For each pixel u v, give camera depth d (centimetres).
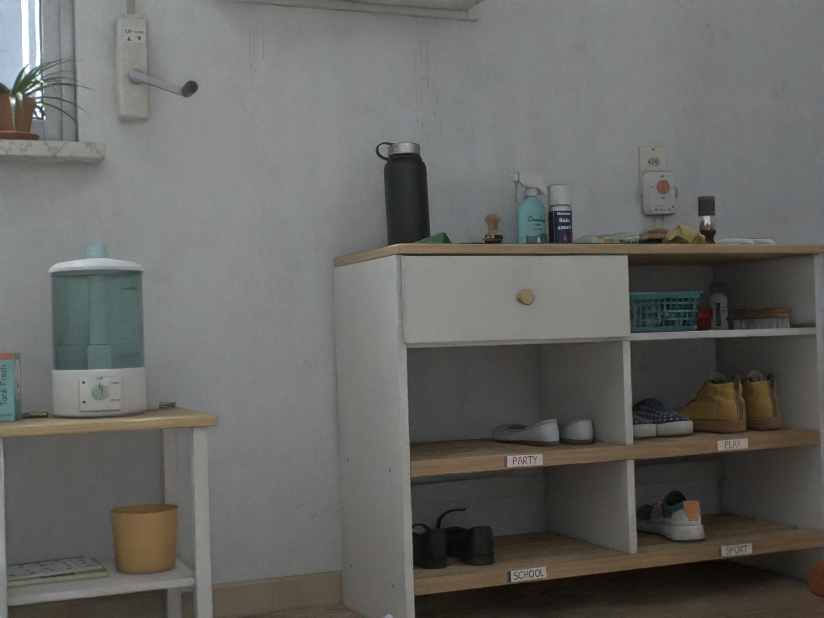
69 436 236.3
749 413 267.2
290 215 255.2
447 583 225.0
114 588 205.5
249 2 252.4
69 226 237.7
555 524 268.9
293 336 254.6
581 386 257.2
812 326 261.5
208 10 249.9
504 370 273.5
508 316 229.9
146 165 243.9
